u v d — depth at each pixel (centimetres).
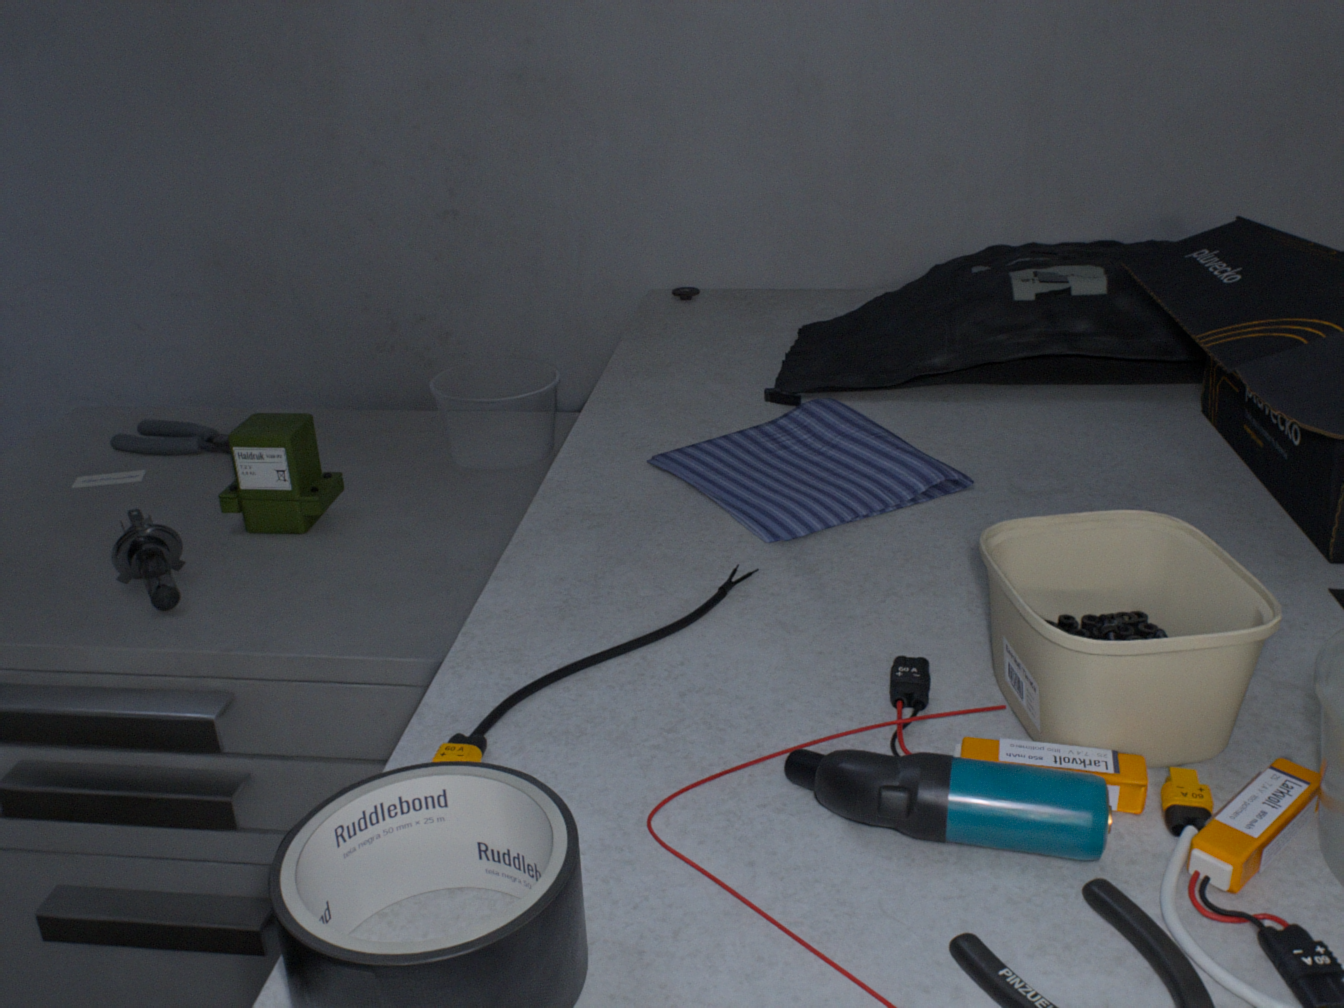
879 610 63.5
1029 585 57.3
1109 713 48.9
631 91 113.8
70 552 86.6
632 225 118.8
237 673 74.3
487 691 58.0
